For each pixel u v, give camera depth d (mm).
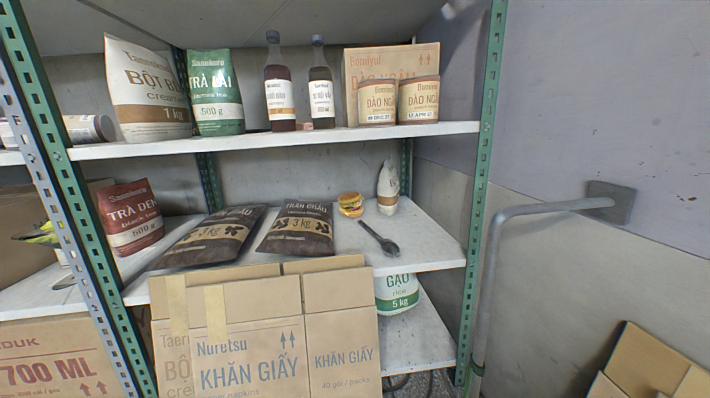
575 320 308
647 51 221
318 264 426
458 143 551
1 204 470
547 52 319
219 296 404
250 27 554
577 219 296
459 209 567
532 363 382
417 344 571
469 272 463
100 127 545
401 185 855
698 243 199
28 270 494
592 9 263
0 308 403
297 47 729
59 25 485
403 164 864
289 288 415
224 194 828
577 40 281
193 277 409
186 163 788
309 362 422
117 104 358
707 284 196
